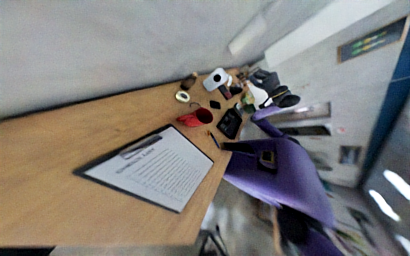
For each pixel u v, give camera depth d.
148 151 0.218
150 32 0.129
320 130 6.196
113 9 0.089
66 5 0.073
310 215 0.247
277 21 0.375
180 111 0.313
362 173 4.005
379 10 1.317
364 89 1.994
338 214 4.776
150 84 0.266
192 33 0.175
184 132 0.305
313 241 0.212
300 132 7.121
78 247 0.529
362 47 1.599
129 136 0.203
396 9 1.266
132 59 0.153
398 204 2.886
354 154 3.398
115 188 0.169
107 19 0.093
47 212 0.124
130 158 0.193
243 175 0.402
